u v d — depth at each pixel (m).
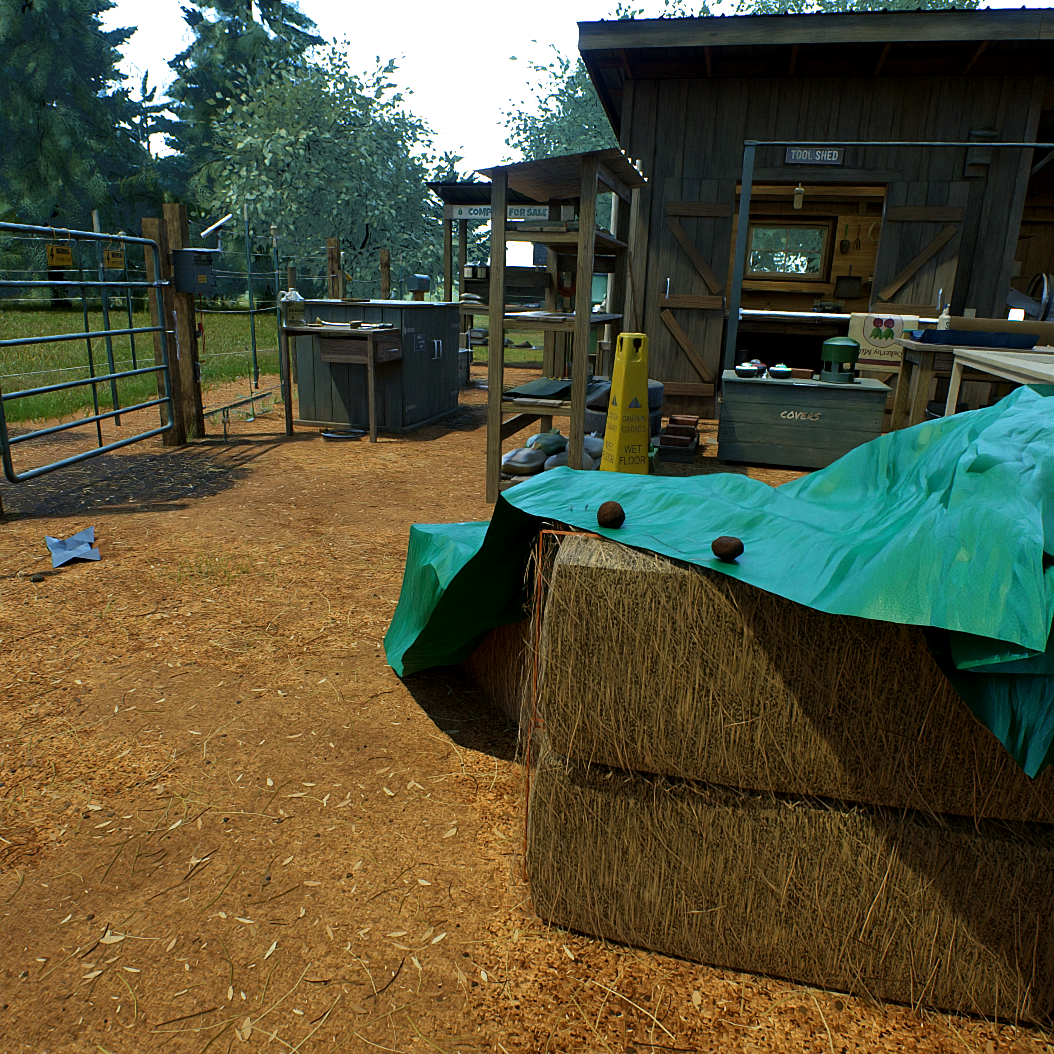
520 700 1.950
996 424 1.098
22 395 3.706
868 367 5.634
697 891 1.260
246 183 16.884
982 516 0.928
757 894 1.235
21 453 4.887
